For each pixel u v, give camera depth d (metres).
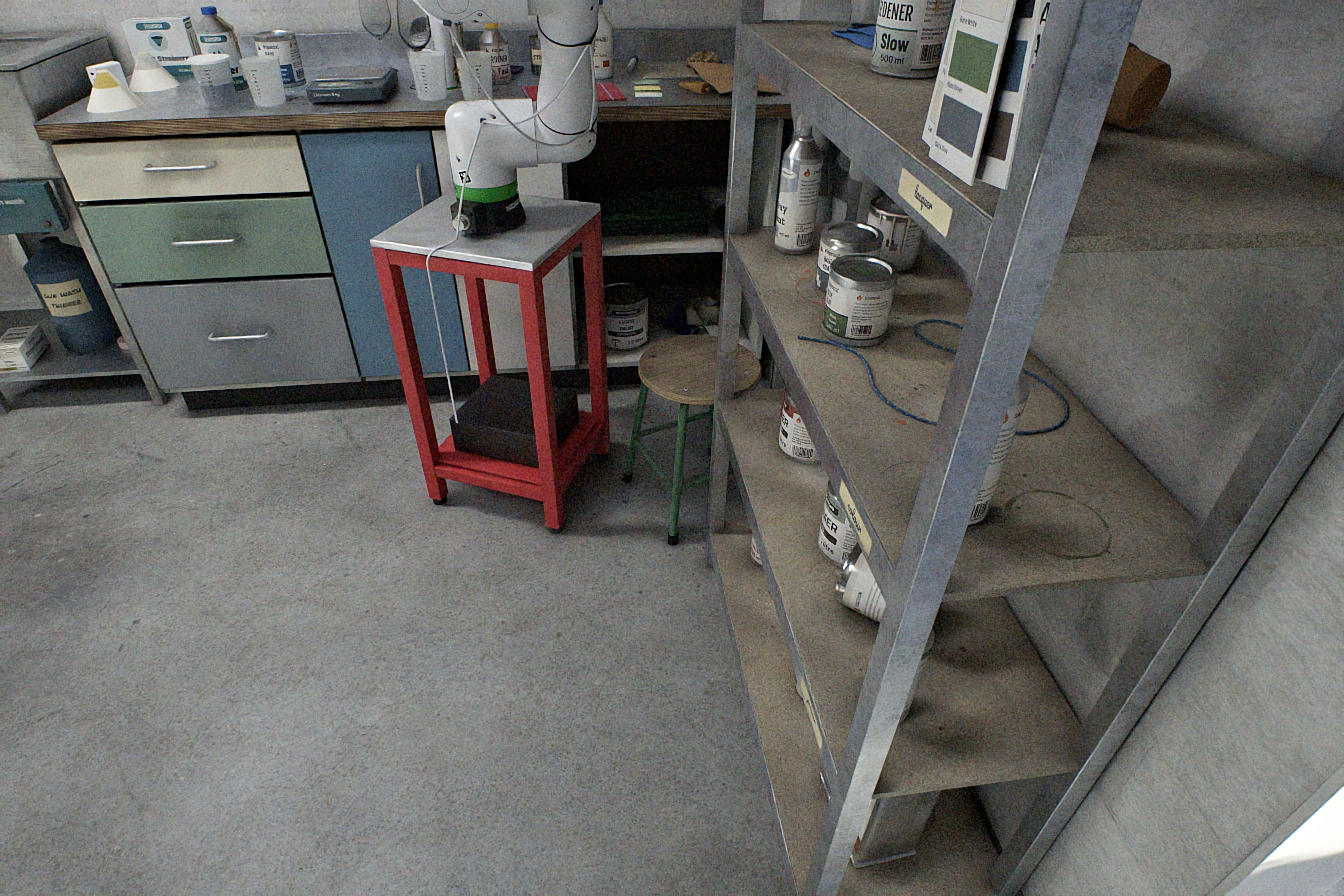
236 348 2.205
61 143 1.819
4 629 1.685
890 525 0.761
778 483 1.370
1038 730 0.979
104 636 1.678
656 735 1.516
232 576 1.831
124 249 1.990
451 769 1.449
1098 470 0.837
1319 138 0.618
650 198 2.390
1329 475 0.632
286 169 1.927
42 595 1.768
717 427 1.625
